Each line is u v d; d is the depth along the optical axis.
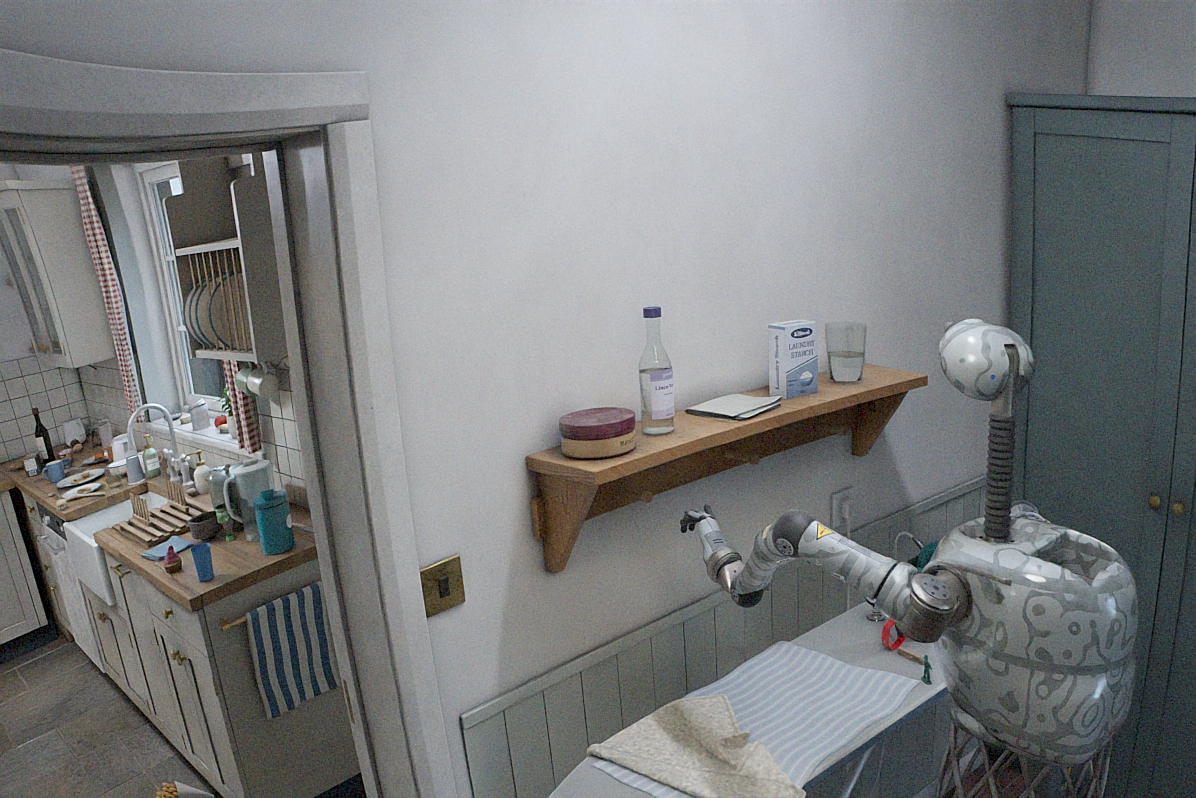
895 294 2.399
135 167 3.770
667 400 1.815
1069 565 1.646
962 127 2.355
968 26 2.224
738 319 2.048
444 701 1.850
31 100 0.998
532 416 1.768
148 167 3.677
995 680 1.596
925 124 2.244
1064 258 2.588
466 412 1.662
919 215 2.357
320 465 1.633
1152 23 2.527
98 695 4.347
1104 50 2.648
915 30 2.089
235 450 3.578
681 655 2.280
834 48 1.929
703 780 1.892
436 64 1.342
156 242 3.946
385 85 1.299
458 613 1.806
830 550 1.573
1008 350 1.461
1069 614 1.489
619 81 1.594
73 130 1.036
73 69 1.014
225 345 2.794
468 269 1.549
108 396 4.669
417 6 1.282
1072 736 1.563
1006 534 1.616
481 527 1.776
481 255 1.555
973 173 2.459
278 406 3.212
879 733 2.049
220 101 1.129
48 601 5.073
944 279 2.528
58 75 1.007
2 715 4.251
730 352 2.068
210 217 2.827
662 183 1.763
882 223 2.266
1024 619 1.517
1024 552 1.535
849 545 1.571
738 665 2.439
